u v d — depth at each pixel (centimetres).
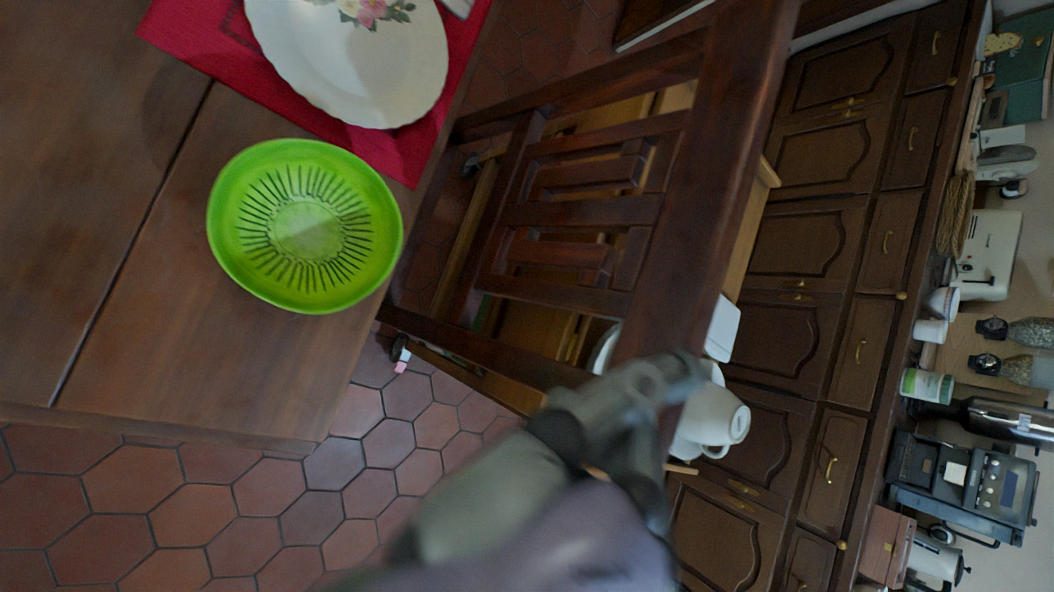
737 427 67.3
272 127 39.8
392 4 44.3
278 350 42.1
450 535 9.0
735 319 80.3
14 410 33.3
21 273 31.3
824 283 180.5
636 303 37.4
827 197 191.5
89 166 32.8
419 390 131.0
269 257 39.2
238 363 40.2
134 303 35.2
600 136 48.2
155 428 38.7
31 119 30.7
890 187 174.2
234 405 40.4
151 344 36.2
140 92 34.0
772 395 180.8
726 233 34.7
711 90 39.1
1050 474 149.9
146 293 35.6
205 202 37.3
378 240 43.3
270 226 39.5
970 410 152.3
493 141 137.1
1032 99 175.2
